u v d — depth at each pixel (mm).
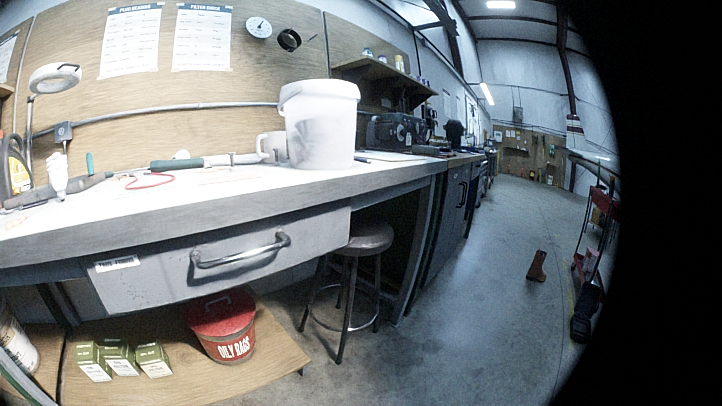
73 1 356
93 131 670
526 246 1206
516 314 615
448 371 551
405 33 1611
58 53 444
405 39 1621
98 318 799
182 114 867
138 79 721
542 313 445
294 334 1010
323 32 1119
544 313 429
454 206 980
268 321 936
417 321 941
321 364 802
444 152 1063
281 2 934
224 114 964
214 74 890
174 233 261
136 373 533
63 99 544
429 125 1499
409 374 629
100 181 531
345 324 763
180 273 301
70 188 374
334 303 1226
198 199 276
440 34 2732
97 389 380
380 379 654
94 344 496
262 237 362
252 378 621
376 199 545
